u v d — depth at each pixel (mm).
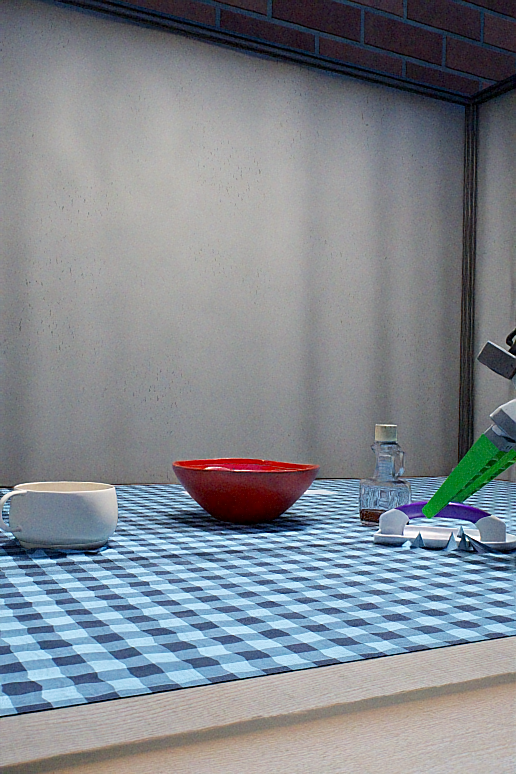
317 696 393
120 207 1398
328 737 345
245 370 1511
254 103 1526
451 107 1758
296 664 439
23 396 1316
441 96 1699
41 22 1334
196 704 379
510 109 1677
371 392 1637
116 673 417
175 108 1440
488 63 1912
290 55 1522
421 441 1703
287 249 1548
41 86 1333
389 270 1674
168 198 1432
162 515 1008
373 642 483
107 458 1388
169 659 442
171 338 1431
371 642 483
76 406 1359
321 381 1602
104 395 1386
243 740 340
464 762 324
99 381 1382
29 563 692
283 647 469
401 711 376
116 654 448
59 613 532
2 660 433
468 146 1738
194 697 388
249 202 1519
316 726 356
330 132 1611
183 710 371
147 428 1413
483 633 508
